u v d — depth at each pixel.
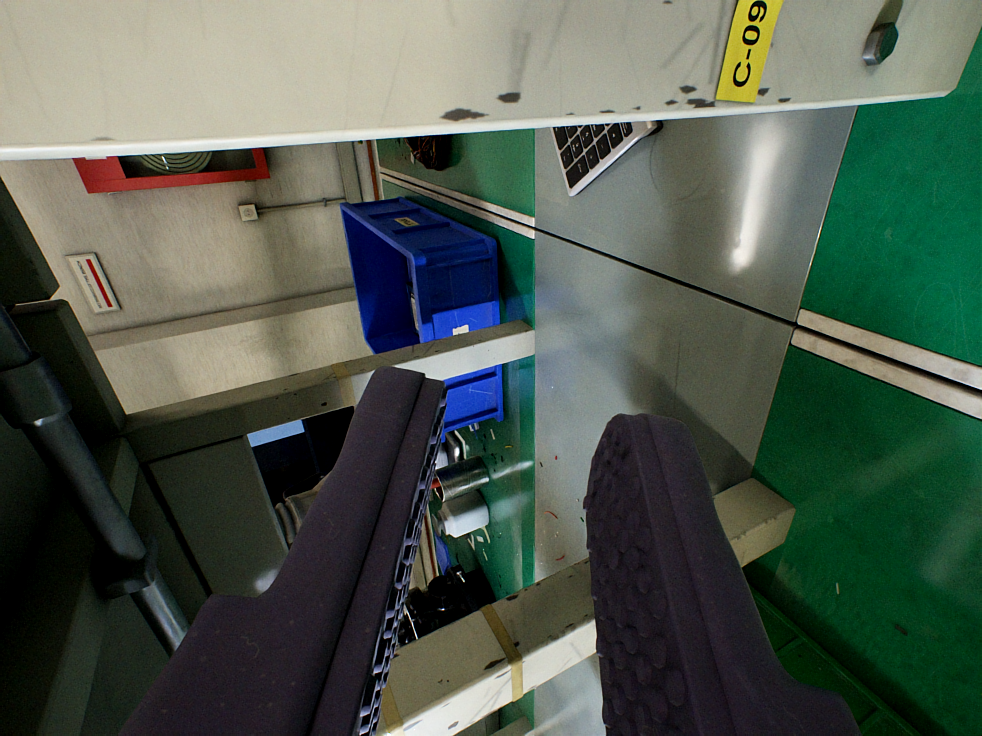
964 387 0.254
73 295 2.628
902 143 0.247
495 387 0.777
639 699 0.054
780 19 0.165
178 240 2.736
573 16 0.133
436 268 0.646
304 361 3.091
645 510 0.063
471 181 0.695
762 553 0.364
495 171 0.626
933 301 0.252
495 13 0.124
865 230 0.271
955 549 0.274
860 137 0.262
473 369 0.627
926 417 0.268
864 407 0.296
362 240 0.987
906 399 0.275
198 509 0.537
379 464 0.059
